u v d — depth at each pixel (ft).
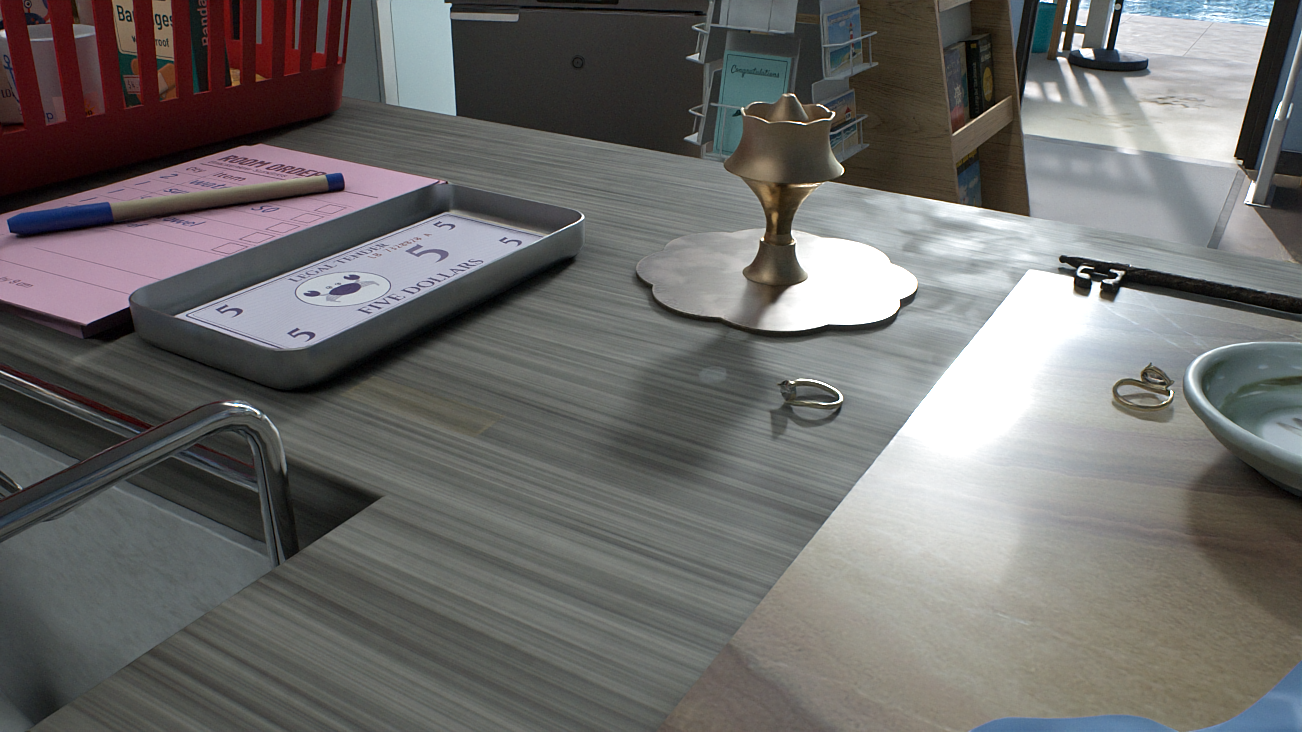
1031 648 0.863
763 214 1.863
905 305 1.512
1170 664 0.849
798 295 1.512
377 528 1.005
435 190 1.783
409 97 10.184
